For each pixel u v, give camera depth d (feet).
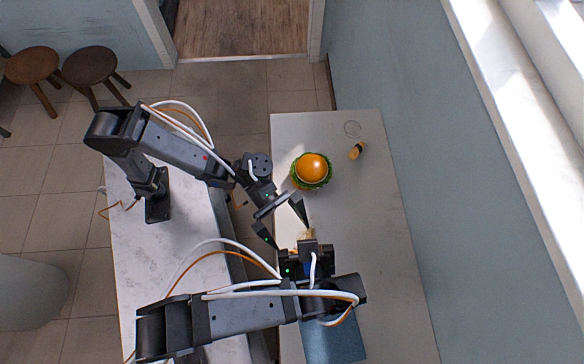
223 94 6.826
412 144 2.806
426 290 2.693
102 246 5.337
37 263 4.713
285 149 3.366
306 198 3.112
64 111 6.618
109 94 6.823
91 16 5.859
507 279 1.692
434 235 2.491
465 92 1.972
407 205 2.999
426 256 2.655
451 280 2.272
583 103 1.445
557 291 1.382
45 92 6.848
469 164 1.974
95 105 6.400
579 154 1.457
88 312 4.877
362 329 2.590
